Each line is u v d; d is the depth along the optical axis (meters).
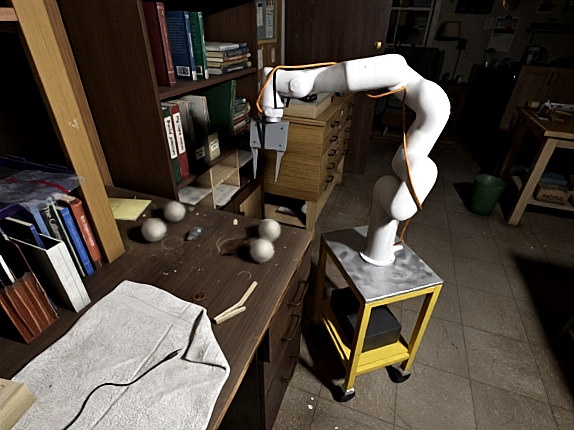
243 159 1.780
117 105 1.087
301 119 1.747
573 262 2.076
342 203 2.653
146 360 0.627
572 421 1.240
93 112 1.141
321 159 1.867
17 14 0.557
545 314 1.695
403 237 2.260
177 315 0.722
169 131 1.126
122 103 1.075
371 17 2.460
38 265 0.675
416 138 0.884
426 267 1.095
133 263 0.875
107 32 0.959
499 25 4.277
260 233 0.953
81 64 1.052
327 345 1.496
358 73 0.828
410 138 0.897
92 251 0.821
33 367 0.605
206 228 1.028
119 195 1.197
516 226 2.426
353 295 1.349
